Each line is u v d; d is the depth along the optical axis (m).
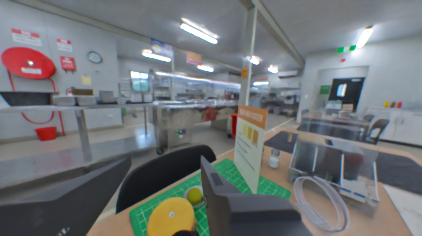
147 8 2.315
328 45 3.624
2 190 1.234
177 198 0.298
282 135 1.053
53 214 0.059
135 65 6.003
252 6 1.981
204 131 3.445
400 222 0.334
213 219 0.069
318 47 3.792
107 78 3.106
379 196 0.422
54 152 1.596
